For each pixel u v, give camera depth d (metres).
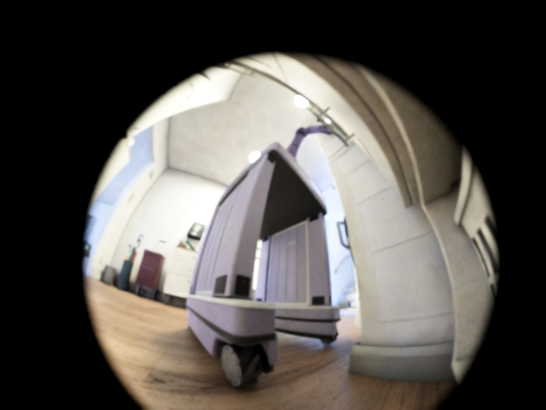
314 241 0.774
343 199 0.443
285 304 0.793
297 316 0.643
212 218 0.690
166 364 0.153
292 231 0.963
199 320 0.329
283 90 0.755
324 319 0.546
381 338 0.232
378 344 0.232
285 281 0.853
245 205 0.322
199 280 0.536
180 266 1.338
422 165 0.090
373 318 0.267
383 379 0.167
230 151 1.701
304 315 0.619
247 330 0.193
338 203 3.012
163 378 0.104
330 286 0.659
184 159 1.571
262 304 0.233
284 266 0.905
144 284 0.948
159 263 1.164
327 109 0.151
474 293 0.058
